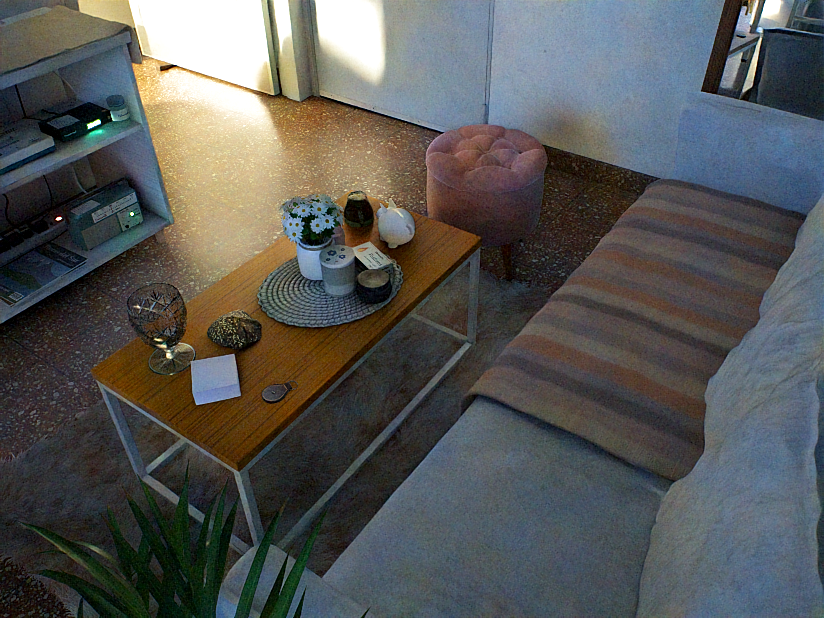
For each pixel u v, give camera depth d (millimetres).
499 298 2294
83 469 1815
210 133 3301
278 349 1600
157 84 3744
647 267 1745
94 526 1692
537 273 2450
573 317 1615
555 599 1116
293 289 1753
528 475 1302
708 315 1602
